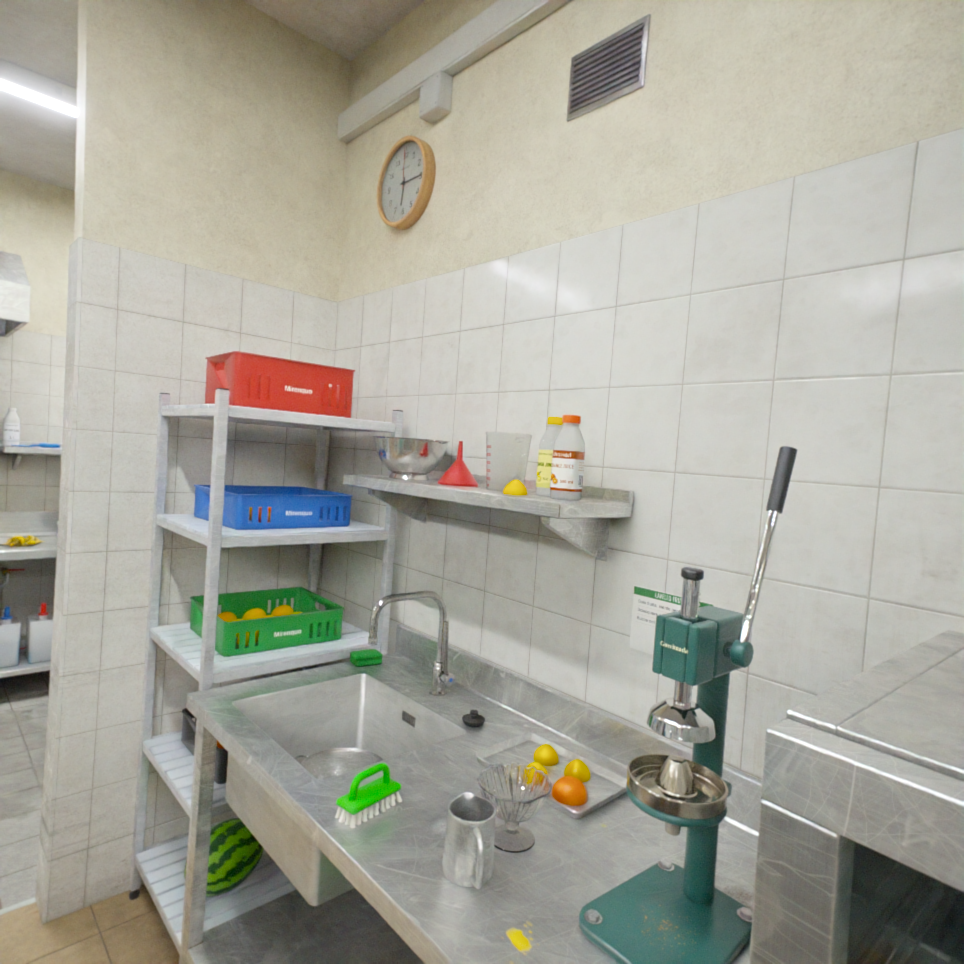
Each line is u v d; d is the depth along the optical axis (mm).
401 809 1246
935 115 1101
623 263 1548
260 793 1536
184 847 2251
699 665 918
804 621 1218
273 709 1778
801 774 511
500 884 1052
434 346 2102
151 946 2017
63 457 2110
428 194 2146
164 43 2128
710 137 1402
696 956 914
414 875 1059
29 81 2852
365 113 2402
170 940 2043
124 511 2135
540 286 1751
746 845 1216
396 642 2183
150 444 2172
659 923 971
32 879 2282
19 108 3199
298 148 2454
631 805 1322
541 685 1696
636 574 1497
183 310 2209
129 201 2089
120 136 2061
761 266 1297
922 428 1087
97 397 2058
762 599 1277
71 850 2119
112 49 2033
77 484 2040
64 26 2524
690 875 1027
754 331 1303
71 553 2045
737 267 1334
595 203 1632
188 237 2215
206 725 1619
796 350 1241
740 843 1221
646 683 1470
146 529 2184
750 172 1333
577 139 1683
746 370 1313
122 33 2048
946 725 560
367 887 1051
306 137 2472
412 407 2187
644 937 941
